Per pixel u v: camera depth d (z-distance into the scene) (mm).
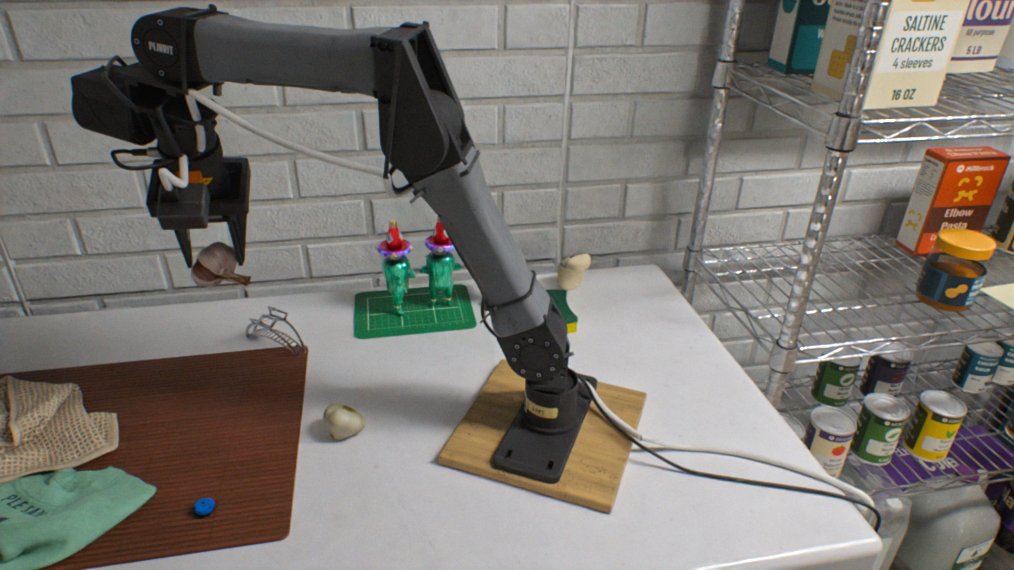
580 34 1070
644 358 943
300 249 1160
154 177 735
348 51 594
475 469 744
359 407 844
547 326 706
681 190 1247
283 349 942
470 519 695
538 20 1046
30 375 883
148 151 696
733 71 1061
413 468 756
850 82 796
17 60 941
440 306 1050
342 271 1194
